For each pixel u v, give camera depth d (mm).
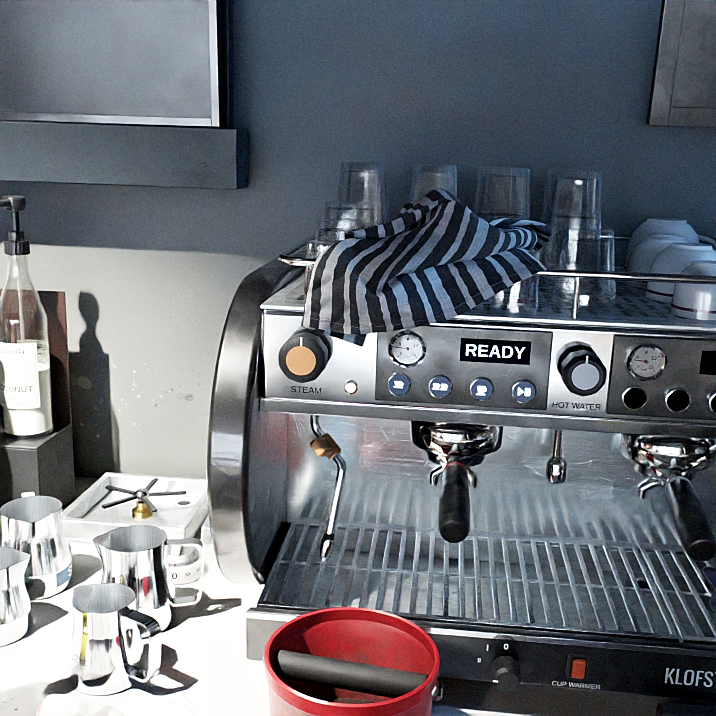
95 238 1419
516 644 873
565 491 1073
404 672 772
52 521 1104
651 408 864
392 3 1287
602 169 1311
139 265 1422
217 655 999
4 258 1443
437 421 895
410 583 1034
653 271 1003
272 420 989
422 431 950
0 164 1304
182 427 1481
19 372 1282
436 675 755
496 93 1301
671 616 917
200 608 1099
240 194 1377
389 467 1090
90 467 1517
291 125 1344
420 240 868
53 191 1408
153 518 1344
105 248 1421
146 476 1438
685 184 1304
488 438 941
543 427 884
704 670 858
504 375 872
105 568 1025
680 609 994
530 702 931
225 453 873
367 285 865
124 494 1433
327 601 921
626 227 1327
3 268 1447
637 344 848
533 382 870
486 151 1322
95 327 1455
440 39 1292
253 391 883
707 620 909
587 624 956
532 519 1086
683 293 895
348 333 875
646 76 1274
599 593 1025
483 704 926
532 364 866
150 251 1414
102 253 1423
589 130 1300
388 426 1077
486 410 887
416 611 971
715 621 971
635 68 1273
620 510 1071
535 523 1087
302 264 883
